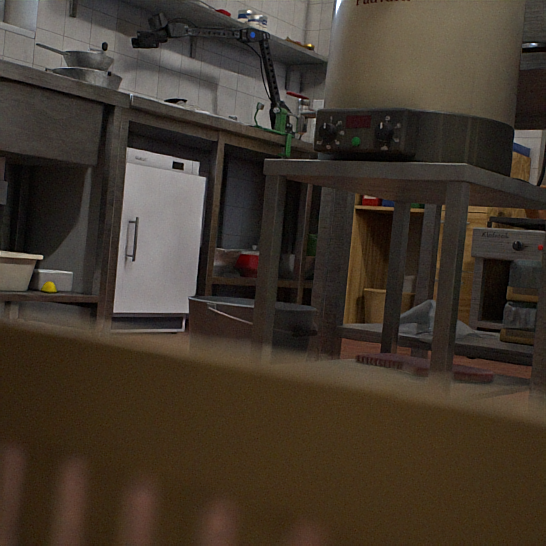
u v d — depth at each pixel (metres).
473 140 1.727
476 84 1.725
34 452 0.222
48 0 3.975
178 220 3.870
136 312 3.721
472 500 0.159
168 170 3.854
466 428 0.160
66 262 3.772
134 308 3.709
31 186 3.905
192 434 0.194
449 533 0.161
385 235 5.027
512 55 1.781
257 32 4.504
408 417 0.166
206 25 4.606
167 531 0.198
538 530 0.152
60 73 3.822
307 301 5.428
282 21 5.309
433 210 2.923
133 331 3.774
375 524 0.169
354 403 0.172
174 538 0.197
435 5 1.705
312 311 2.062
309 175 1.787
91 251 3.694
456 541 0.160
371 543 0.169
